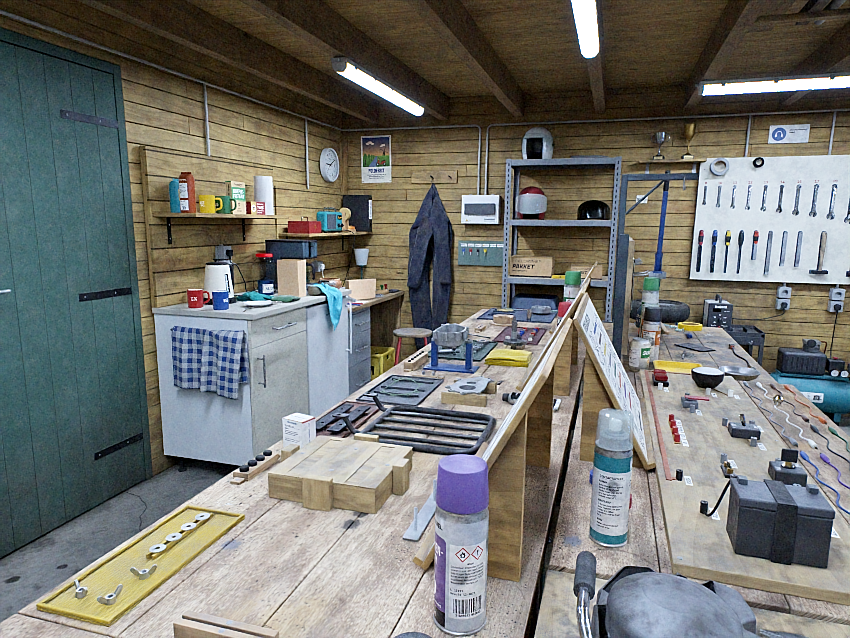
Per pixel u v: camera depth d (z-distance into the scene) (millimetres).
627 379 1511
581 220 4185
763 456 1190
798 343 4272
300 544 882
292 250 3765
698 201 4267
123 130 2826
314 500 983
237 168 3597
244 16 2891
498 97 3858
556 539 903
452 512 667
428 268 4942
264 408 3065
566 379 1635
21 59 2340
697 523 921
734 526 847
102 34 2686
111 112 2756
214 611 731
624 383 1402
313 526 933
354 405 1532
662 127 4300
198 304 3042
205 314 2955
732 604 655
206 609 735
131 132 2873
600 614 653
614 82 4158
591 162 4102
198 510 975
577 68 3787
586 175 4506
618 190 4079
